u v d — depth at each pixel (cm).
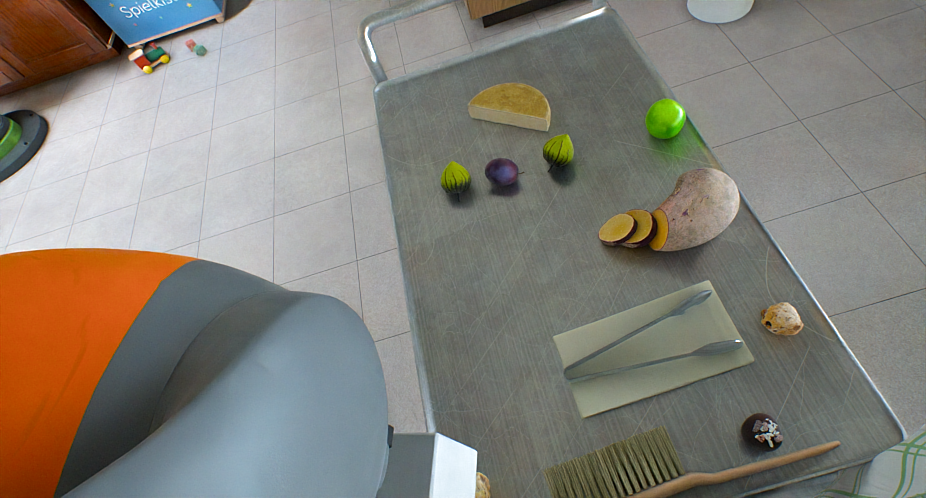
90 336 14.7
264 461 13.0
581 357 57.1
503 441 54.6
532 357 58.8
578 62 83.5
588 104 78.0
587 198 68.9
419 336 63.2
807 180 156.2
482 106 78.5
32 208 231.6
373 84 226.8
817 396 50.5
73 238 214.7
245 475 12.5
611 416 53.6
